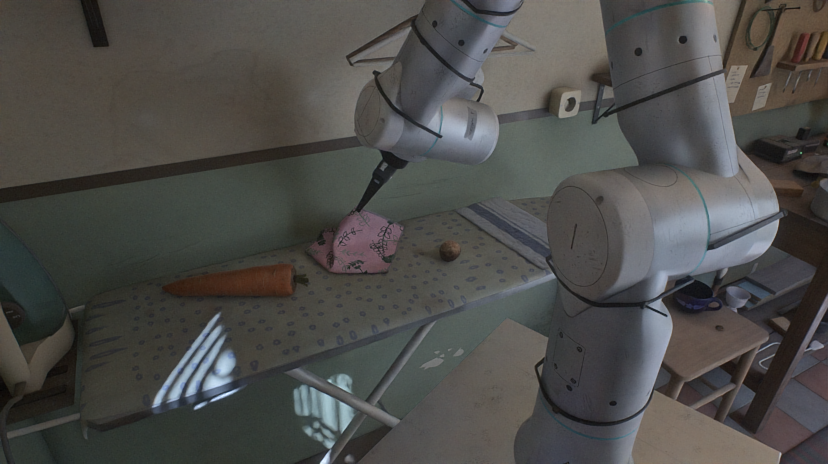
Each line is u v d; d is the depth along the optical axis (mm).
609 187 464
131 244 999
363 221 1092
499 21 618
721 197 483
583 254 489
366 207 1220
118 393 755
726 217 480
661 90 498
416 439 720
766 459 710
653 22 497
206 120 963
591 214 469
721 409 1711
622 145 1563
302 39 979
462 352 1647
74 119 863
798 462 1684
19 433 706
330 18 986
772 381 1685
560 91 1314
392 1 1029
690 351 1465
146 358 815
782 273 2154
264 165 1054
